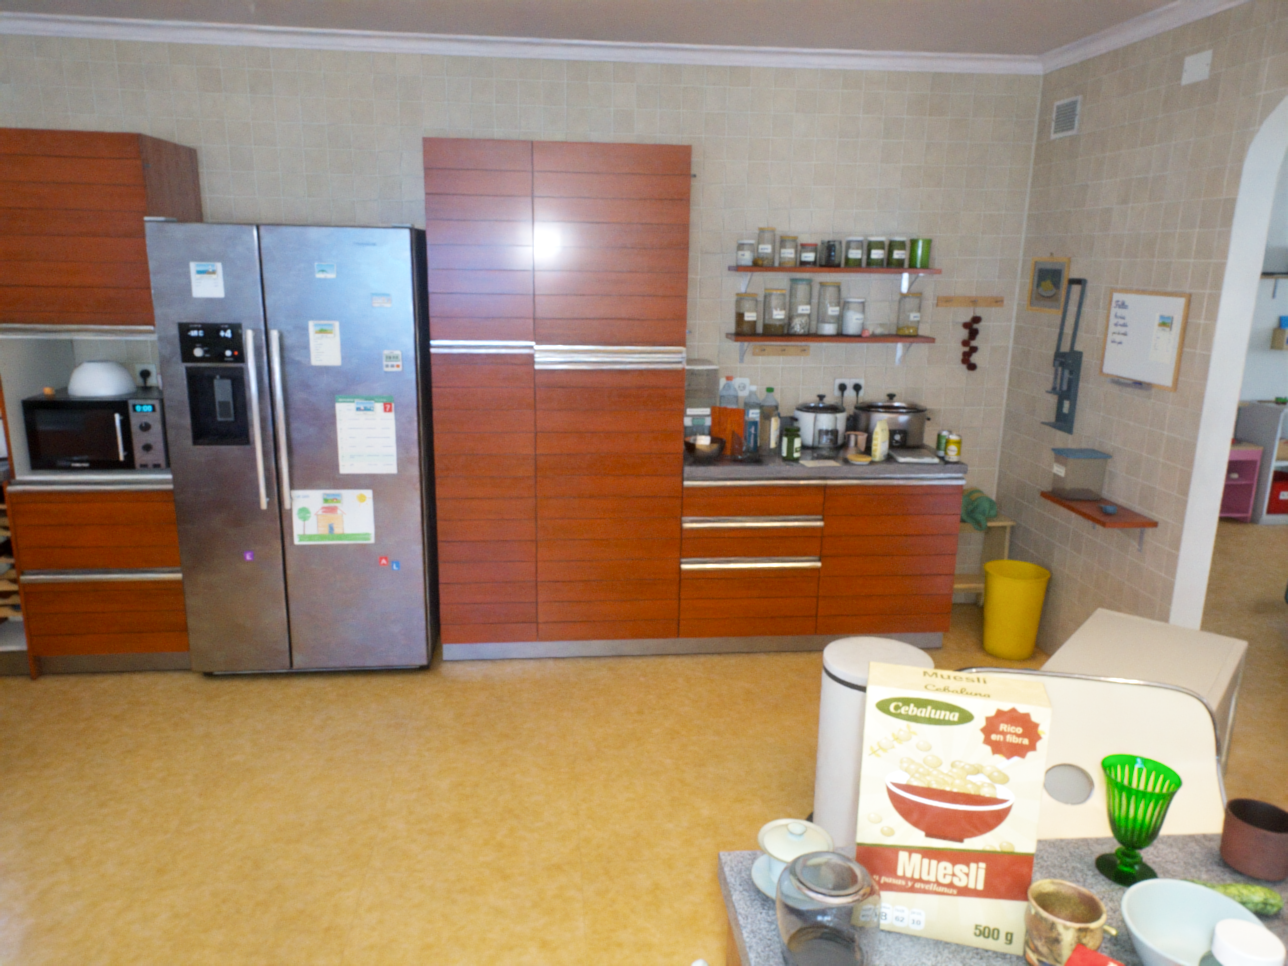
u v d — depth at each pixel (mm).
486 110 4047
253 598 3688
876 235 4335
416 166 4072
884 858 1157
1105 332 3757
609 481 3866
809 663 4078
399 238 3427
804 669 4018
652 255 3670
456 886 2626
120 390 3781
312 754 3292
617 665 4026
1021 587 4050
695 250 4271
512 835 2855
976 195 4337
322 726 3483
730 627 4072
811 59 4109
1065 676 1800
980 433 4613
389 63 3968
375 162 4053
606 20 3617
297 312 3453
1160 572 3460
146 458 3722
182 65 3898
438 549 3863
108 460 3710
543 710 3624
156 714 3559
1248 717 3683
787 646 4185
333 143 4019
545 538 3897
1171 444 3394
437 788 3095
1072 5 3334
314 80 3956
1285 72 2887
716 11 3456
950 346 4493
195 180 3941
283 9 3561
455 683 3838
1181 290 3342
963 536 4731
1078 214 3968
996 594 4117
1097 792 1795
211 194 4020
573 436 3807
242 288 3415
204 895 2583
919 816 1134
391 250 3434
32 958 2359
